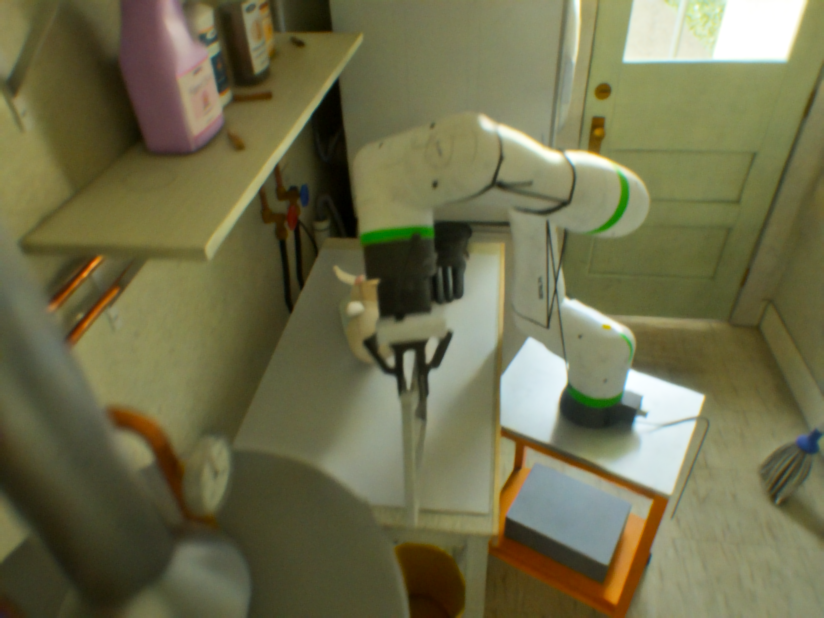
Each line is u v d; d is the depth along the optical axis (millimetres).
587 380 1360
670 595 1885
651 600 1875
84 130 879
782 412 2444
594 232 1016
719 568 1947
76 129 862
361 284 1426
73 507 392
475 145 699
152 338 1082
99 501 405
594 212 938
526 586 1925
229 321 1400
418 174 749
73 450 374
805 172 2371
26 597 608
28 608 599
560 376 1571
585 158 922
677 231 2639
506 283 2105
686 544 2016
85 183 886
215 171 903
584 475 2243
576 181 882
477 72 1671
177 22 895
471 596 1256
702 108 2288
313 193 2000
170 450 542
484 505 1126
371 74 1710
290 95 1155
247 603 547
